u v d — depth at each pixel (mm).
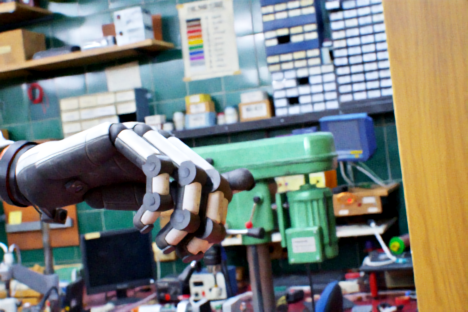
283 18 3661
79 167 678
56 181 703
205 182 661
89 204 743
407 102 948
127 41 3853
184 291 3398
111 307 3369
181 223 639
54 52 3989
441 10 930
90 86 4219
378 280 3114
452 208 933
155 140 671
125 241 3513
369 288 3111
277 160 1653
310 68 3618
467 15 920
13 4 3947
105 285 3476
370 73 3521
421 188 946
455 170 931
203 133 3812
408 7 944
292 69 3655
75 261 4294
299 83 3681
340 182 3748
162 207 635
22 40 4060
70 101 4084
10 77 4406
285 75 3663
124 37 3858
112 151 665
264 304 1725
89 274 3456
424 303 949
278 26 3670
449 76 930
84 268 3452
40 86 4337
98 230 4231
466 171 926
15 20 4323
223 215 692
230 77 3930
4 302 2703
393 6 950
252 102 3744
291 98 3751
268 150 1663
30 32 4141
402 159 953
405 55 947
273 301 1735
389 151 3659
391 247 3166
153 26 4057
